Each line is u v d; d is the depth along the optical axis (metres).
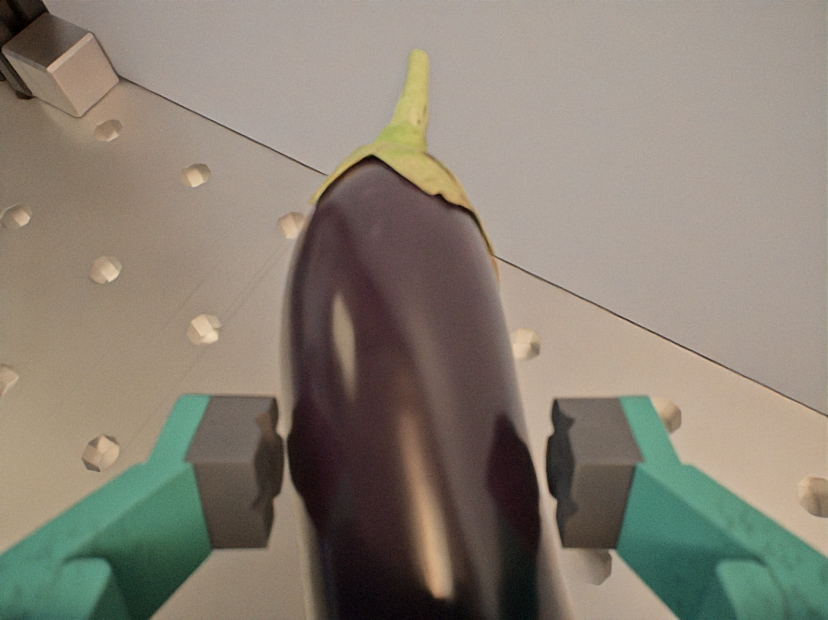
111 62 0.296
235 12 0.216
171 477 0.087
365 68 0.202
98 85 0.291
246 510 0.095
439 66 0.184
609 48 0.150
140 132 0.286
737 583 0.072
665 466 0.090
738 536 0.078
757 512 0.082
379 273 0.104
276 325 0.239
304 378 0.104
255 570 0.200
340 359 0.101
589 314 0.235
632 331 0.231
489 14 0.160
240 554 0.203
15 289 0.252
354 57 0.201
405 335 0.100
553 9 0.150
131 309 0.245
